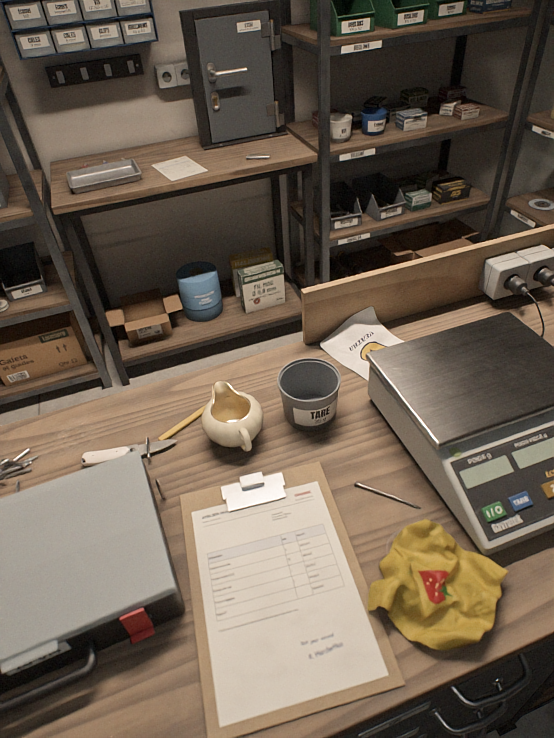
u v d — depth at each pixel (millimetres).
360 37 1787
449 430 710
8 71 1868
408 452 824
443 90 2360
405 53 2317
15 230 2218
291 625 631
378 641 611
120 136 2129
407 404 753
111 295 2565
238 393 857
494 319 890
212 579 683
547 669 933
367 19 1791
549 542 692
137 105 2079
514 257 1065
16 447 892
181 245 2526
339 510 752
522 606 632
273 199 2496
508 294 1086
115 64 1951
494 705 982
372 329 1041
